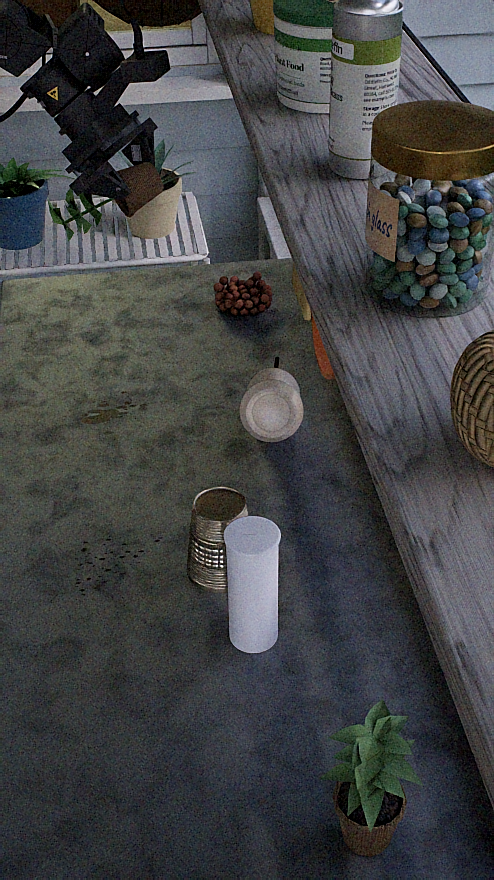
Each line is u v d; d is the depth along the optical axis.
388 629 1.106
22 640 1.100
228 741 1.000
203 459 1.327
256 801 0.950
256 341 1.536
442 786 0.960
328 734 1.005
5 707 1.034
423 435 0.615
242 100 1.028
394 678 1.056
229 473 1.305
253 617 1.051
